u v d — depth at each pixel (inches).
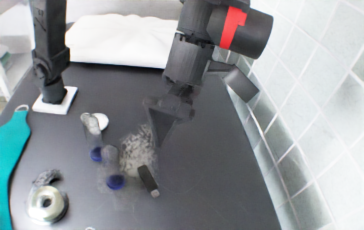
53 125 16.57
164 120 10.28
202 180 15.49
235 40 8.99
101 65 24.18
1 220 9.81
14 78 36.84
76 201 12.51
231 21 8.57
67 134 16.22
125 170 15.01
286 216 20.24
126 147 16.50
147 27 26.35
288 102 21.54
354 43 12.78
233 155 17.64
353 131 13.18
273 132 24.19
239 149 18.24
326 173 15.63
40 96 18.03
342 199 13.46
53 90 16.59
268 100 25.44
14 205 11.02
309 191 17.43
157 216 12.97
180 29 9.52
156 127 10.59
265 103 26.11
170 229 12.46
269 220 13.69
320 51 16.62
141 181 14.63
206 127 19.55
